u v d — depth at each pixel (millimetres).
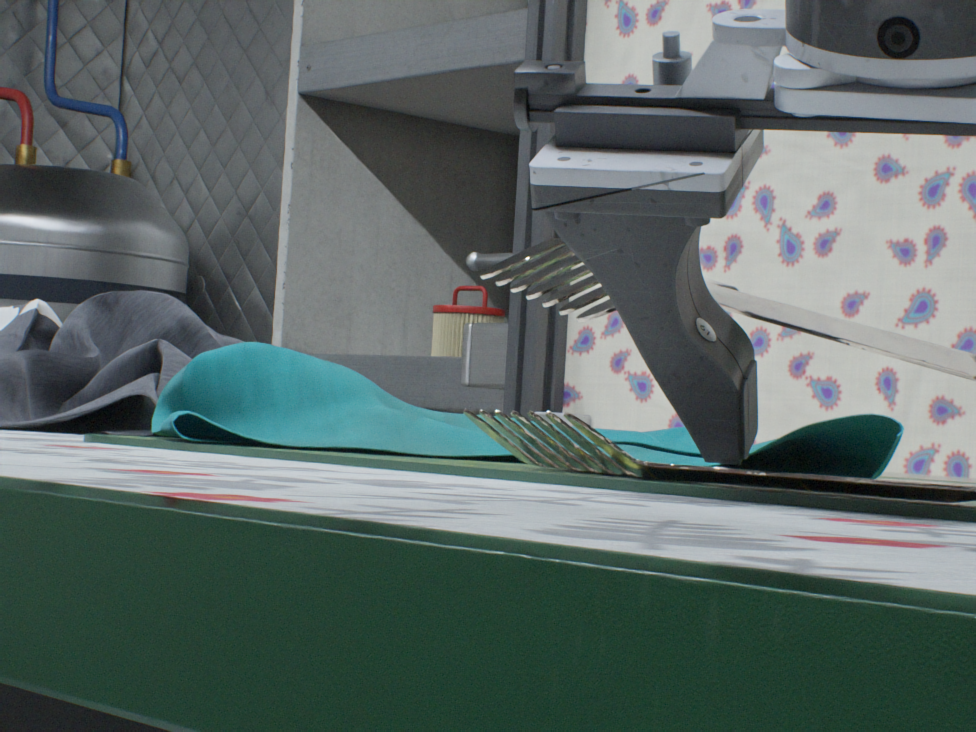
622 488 488
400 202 2510
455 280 2571
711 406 461
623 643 224
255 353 702
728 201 430
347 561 263
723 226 1278
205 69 3219
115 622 305
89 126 3367
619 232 446
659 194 429
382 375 2243
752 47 430
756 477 471
